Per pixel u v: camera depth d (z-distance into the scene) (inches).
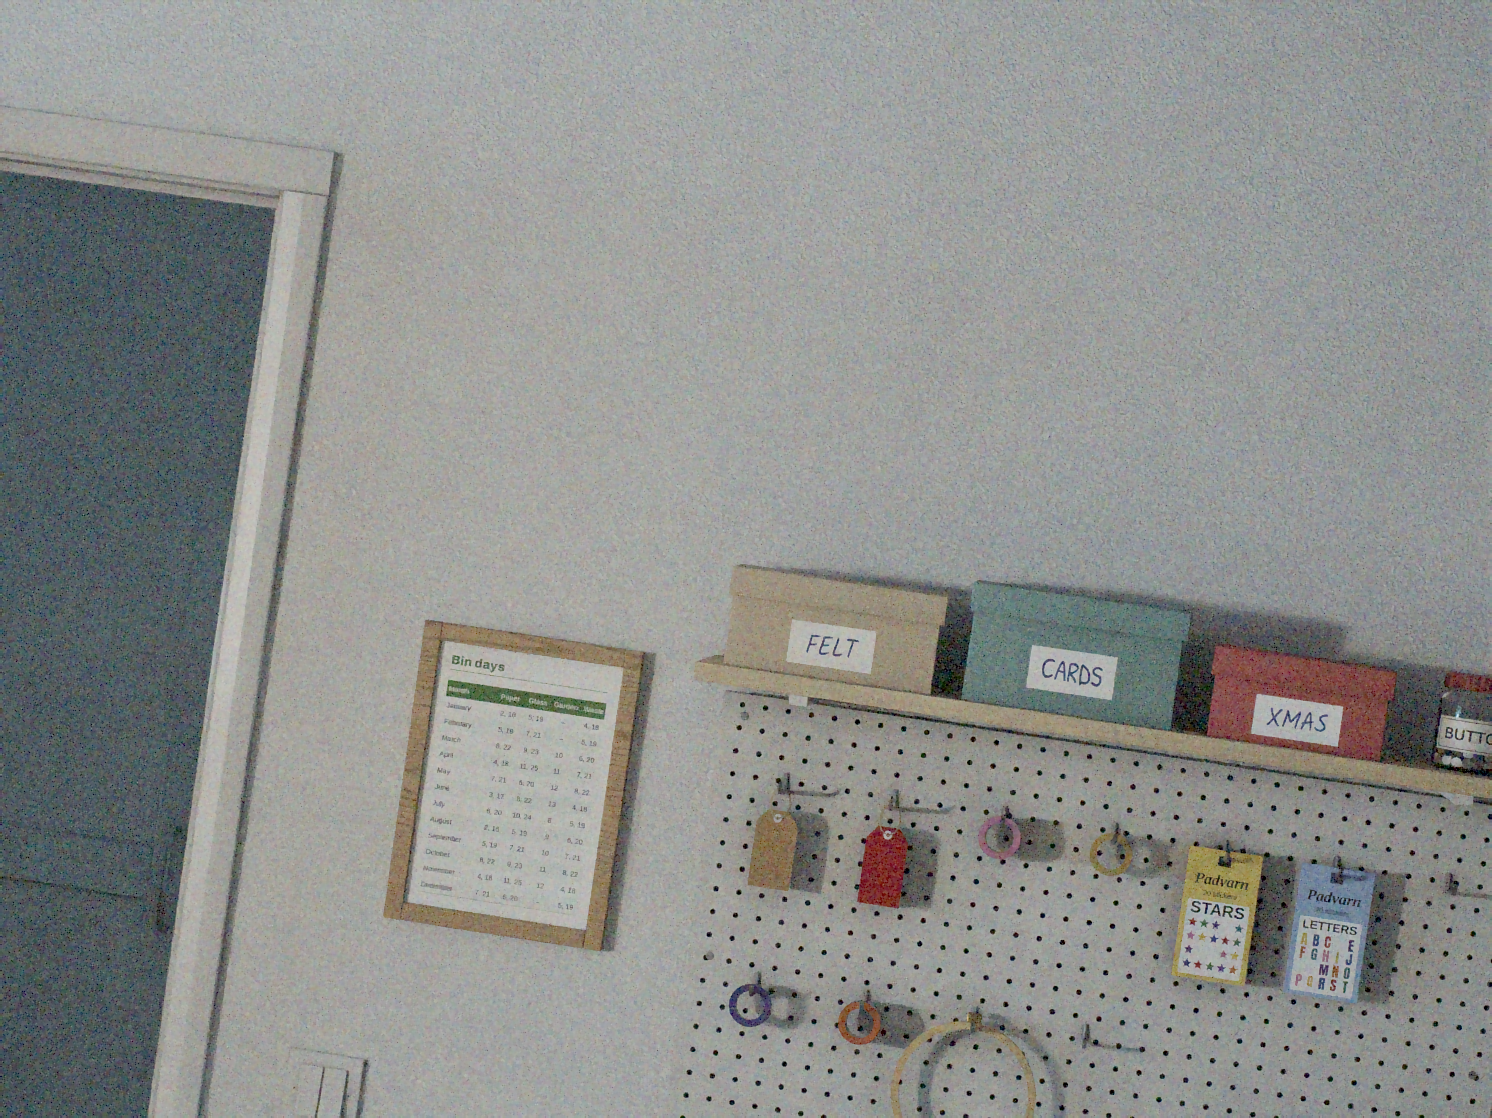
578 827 162.93
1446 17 159.57
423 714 163.26
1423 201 159.71
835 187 162.11
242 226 238.38
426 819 163.57
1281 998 158.99
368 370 164.12
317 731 164.43
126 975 239.69
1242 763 160.58
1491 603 159.53
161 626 239.35
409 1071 164.12
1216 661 153.54
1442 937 158.33
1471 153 159.50
